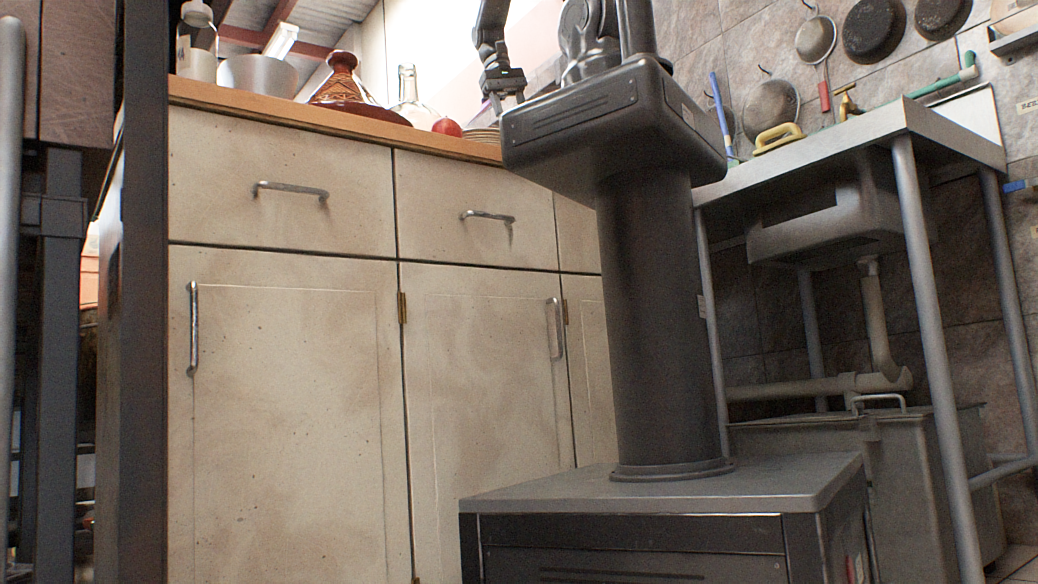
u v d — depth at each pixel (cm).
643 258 99.6
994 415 170.2
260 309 100.6
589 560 84.3
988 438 171.1
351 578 102.5
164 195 59.6
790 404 215.1
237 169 102.2
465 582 94.1
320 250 108.5
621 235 101.7
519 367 129.7
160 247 58.7
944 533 128.3
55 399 58.9
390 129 119.2
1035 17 162.1
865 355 196.5
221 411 94.8
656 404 96.5
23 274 91.3
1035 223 164.6
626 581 81.3
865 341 196.7
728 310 234.9
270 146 106.0
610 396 143.9
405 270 117.7
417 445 113.6
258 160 104.4
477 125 314.1
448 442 117.1
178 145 97.4
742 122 228.7
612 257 102.9
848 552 84.9
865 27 194.8
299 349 103.3
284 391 100.8
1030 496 163.7
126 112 58.8
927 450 129.5
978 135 158.2
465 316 123.7
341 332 108.0
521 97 162.7
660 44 263.9
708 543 75.8
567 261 142.9
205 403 93.7
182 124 98.2
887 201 152.0
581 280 144.6
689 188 105.0
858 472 100.9
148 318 57.2
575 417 137.1
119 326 61.9
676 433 95.5
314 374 104.1
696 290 101.0
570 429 135.7
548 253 139.8
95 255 564.0
